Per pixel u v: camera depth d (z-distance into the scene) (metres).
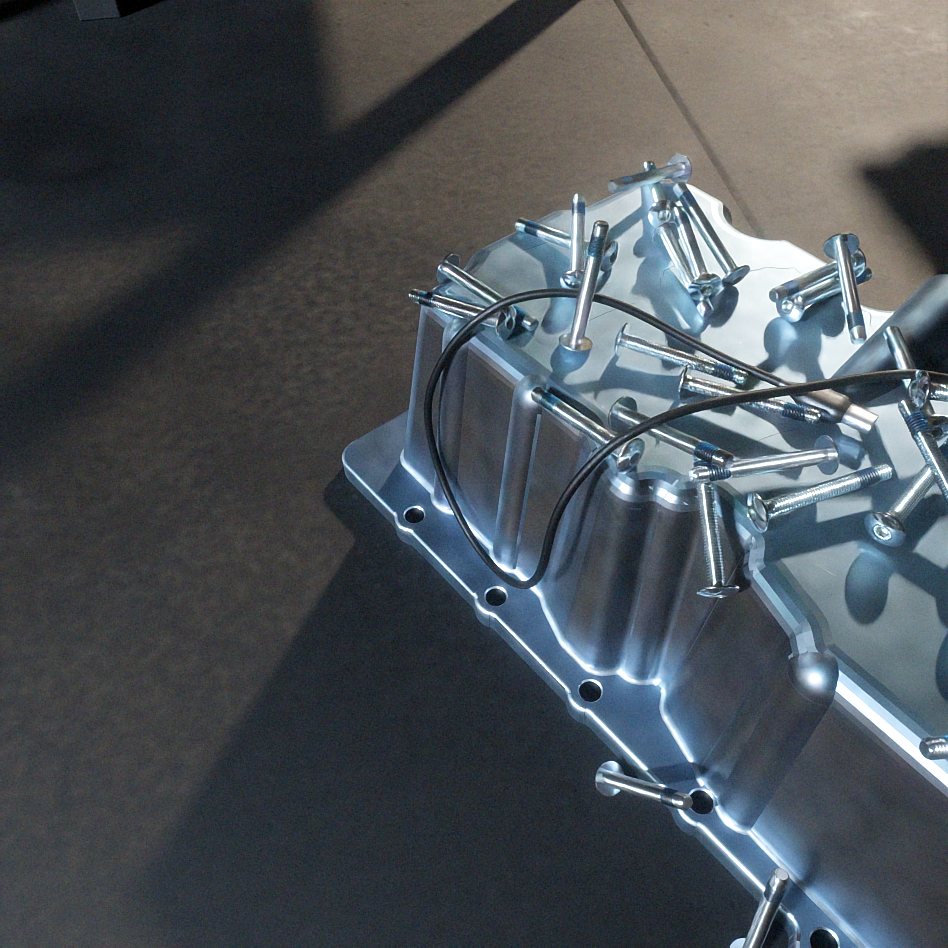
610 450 0.322
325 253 0.610
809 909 0.334
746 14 0.828
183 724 0.396
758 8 0.835
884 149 0.681
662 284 0.394
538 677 0.408
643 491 0.326
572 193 0.650
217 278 0.594
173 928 0.344
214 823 0.369
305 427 0.508
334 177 0.668
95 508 0.473
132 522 0.467
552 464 0.369
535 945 0.338
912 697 0.270
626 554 0.345
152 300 0.581
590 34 0.807
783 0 0.845
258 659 0.416
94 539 0.461
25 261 0.609
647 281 0.396
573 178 0.662
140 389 0.529
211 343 0.554
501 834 0.364
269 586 0.441
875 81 0.746
